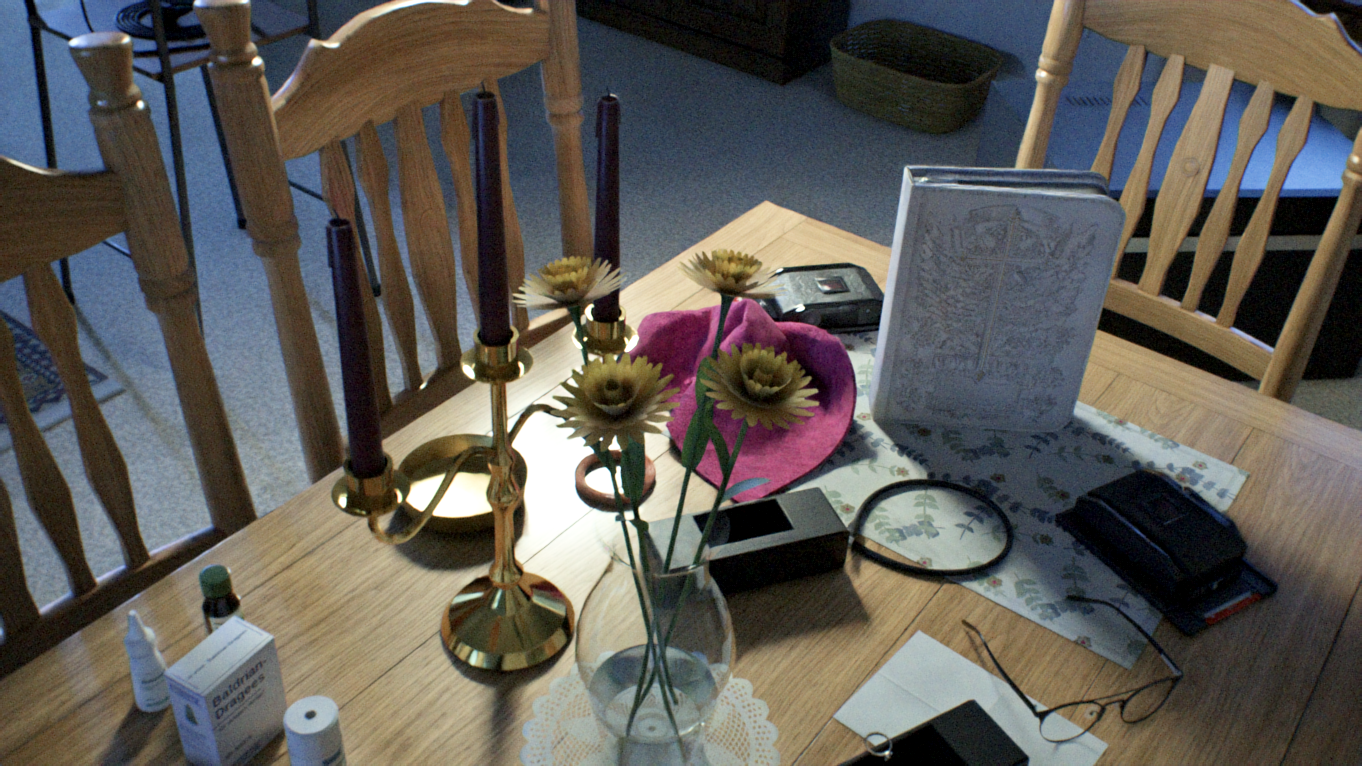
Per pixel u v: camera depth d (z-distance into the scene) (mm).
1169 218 1770
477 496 1201
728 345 1313
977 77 3938
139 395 2511
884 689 1052
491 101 811
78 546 1203
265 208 1234
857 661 1076
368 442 834
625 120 3685
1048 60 1754
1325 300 1648
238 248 2974
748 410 762
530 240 3101
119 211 1116
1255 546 1231
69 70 3683
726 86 3934
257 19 2475
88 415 1168
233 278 2871
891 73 3702
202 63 2316
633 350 1341
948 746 955
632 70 3980
